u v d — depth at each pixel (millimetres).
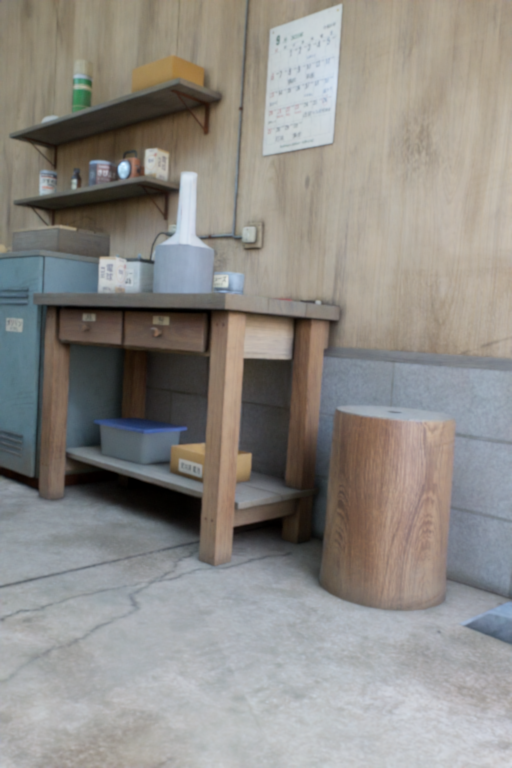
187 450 2198
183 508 2490
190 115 2630
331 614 1605
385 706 1212
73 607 1553
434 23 1918
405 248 1987
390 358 2021
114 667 1290
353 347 2115
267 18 2353
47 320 2480
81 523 2222
